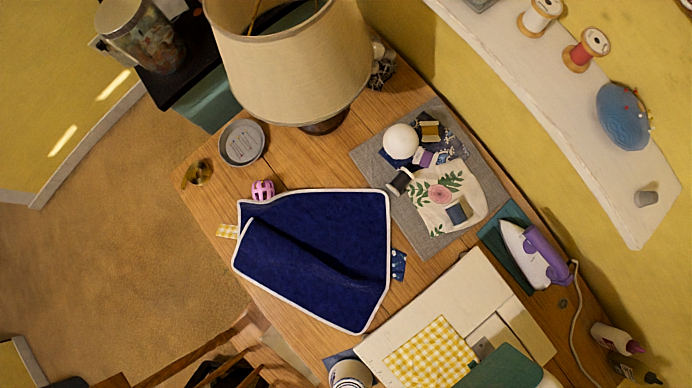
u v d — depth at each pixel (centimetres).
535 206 61.3
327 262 58.9
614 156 26.7
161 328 130.3
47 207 136.9
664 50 20.0
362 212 59.7
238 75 33.1
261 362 85.4
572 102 27.3
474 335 50.1
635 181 26.4
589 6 23.9
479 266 51.2
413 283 58.7
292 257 57.4
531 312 57.7
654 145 26.8
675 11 16.8
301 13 58.3
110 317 130.9
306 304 58.1
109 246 134.3
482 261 51.2
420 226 58.5
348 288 58.1
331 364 57.3
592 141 26.9
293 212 59.8
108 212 135.9
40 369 127.1
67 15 80.2
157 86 50.8
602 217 43.6
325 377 57.2
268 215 59.9
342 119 61.2
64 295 132.1
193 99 57.7
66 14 79.6
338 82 36.0
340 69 34.5
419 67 63.5
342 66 34.4
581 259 57.2
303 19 60.4
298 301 58.2
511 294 50.6
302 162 61.2
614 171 26.6
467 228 58.4
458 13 28.3
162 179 137.0
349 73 36.4
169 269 132.9
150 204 136.0
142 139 139.2
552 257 48.2
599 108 24.7
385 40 66.9
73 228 135.5
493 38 28.0
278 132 61.8
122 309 131.3
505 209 59.4
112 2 34.9
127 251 134.0
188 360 64.7
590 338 56.8
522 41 27.9
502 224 57.6
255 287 59.0
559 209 53.8
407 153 50.1
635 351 45.1
